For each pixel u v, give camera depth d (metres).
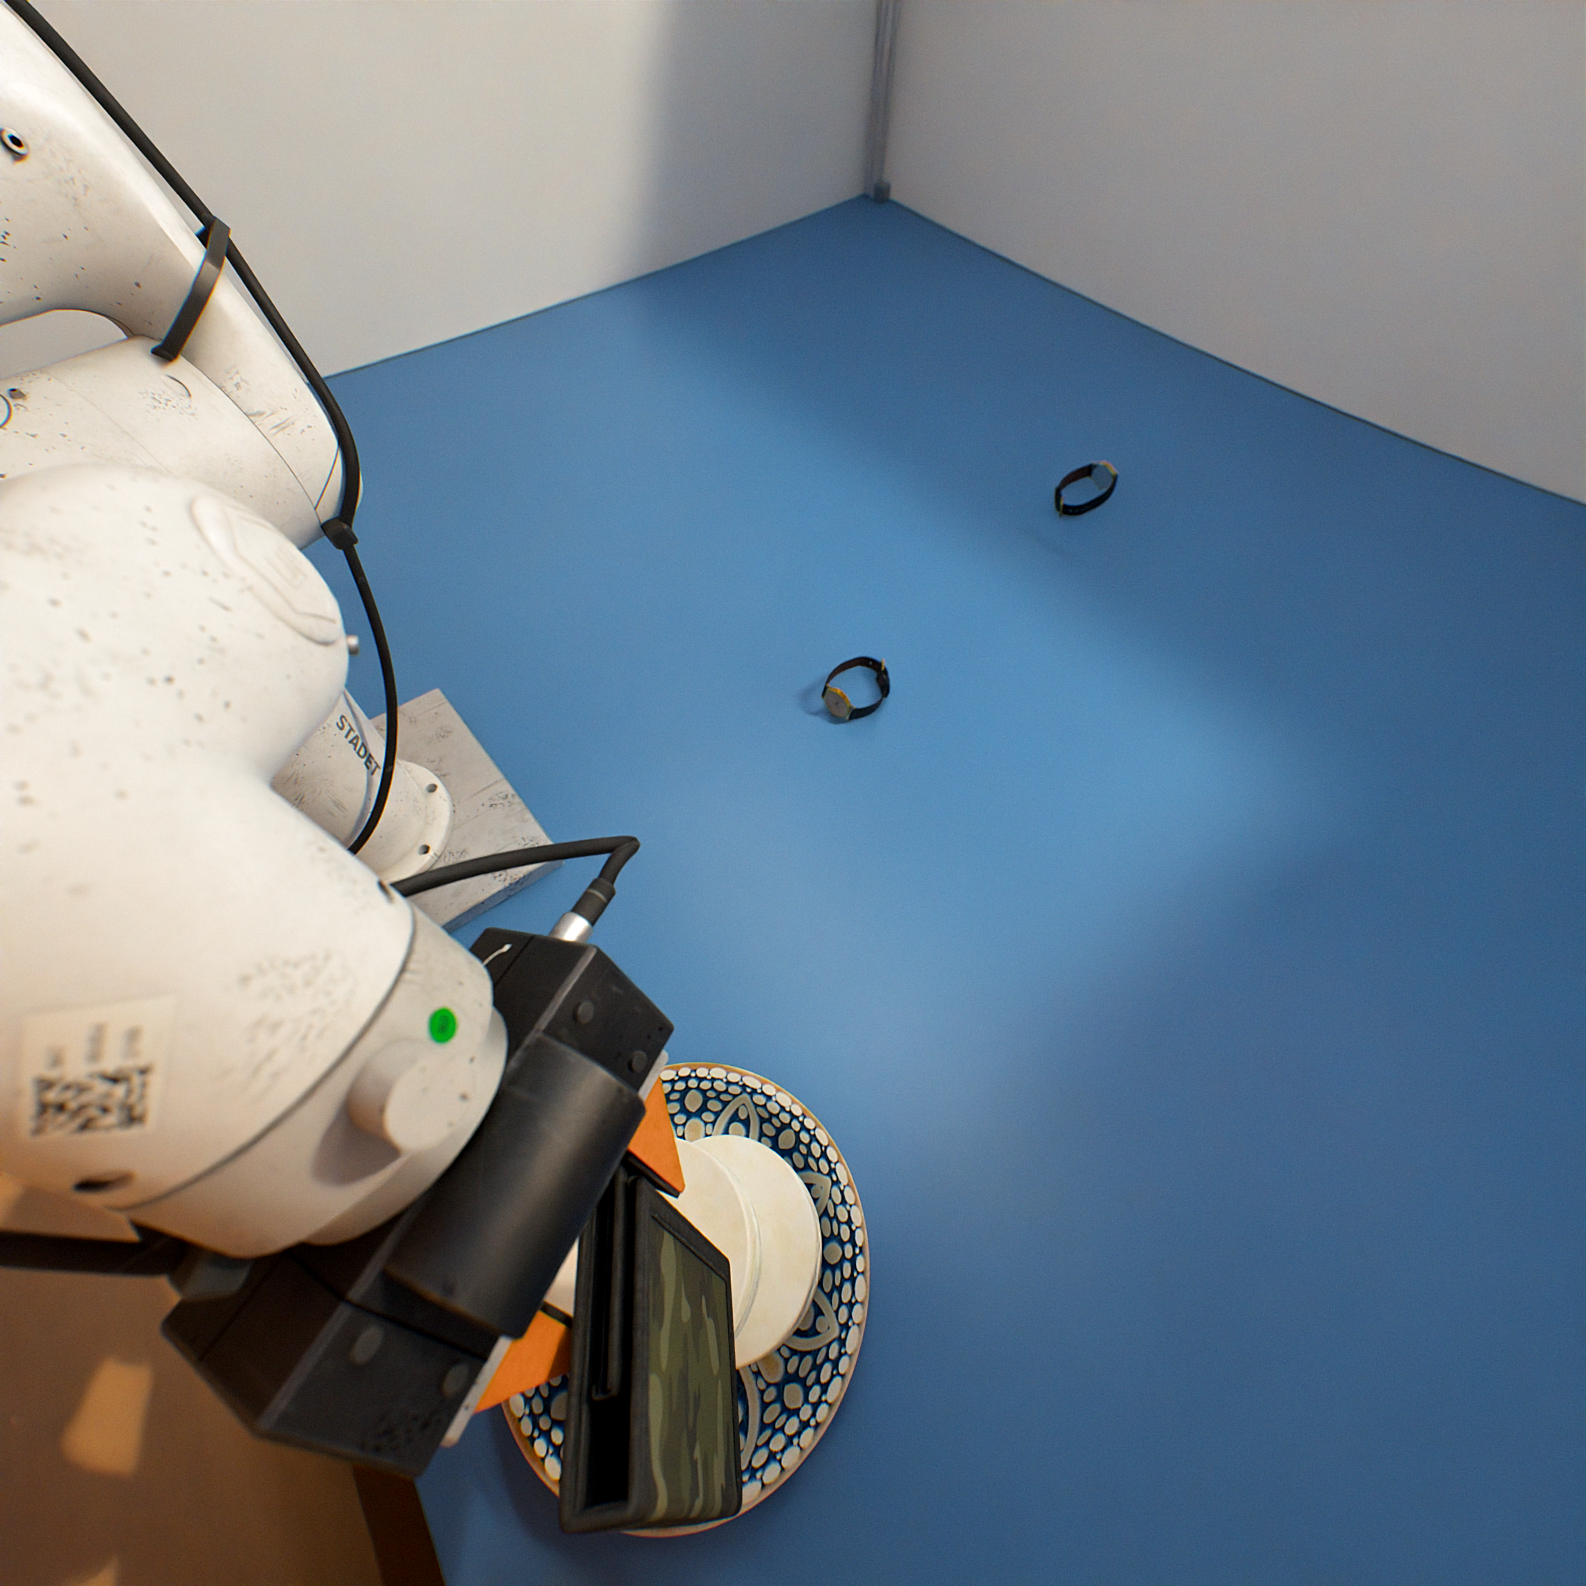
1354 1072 0.513
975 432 0.909
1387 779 0.638
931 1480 0.405
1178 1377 0.428
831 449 0.892
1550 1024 0.533
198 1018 0.144
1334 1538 0.401
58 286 0.340
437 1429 0.191
